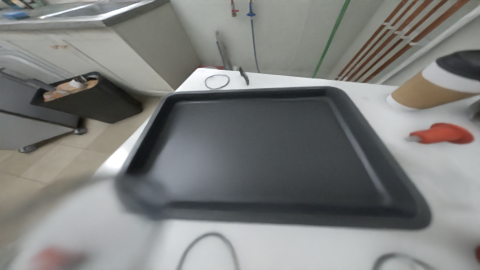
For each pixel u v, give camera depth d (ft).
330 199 0.464
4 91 2.844
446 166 0.513
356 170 0.518
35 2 3.307
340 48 3.472
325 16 2.855
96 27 2.028
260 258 0.395
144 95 4.783
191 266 0.395
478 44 1.250
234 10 2.836
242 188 0.508
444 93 0.514
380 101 0.746
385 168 0.468
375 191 0.470
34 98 2.807
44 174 3.162
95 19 1.937
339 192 0.476
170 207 0.433
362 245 0.396
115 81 3.745
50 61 3.337
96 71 3.351
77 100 2.962
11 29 2.368
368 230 0.415
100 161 3.268
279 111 0.742
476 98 0.709
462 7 1.396
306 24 3.063
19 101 2.964
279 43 3.618
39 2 3.343
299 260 0.386
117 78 3.560
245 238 0.425
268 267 0.382
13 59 3.231
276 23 3.148
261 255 0.398
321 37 3.285
